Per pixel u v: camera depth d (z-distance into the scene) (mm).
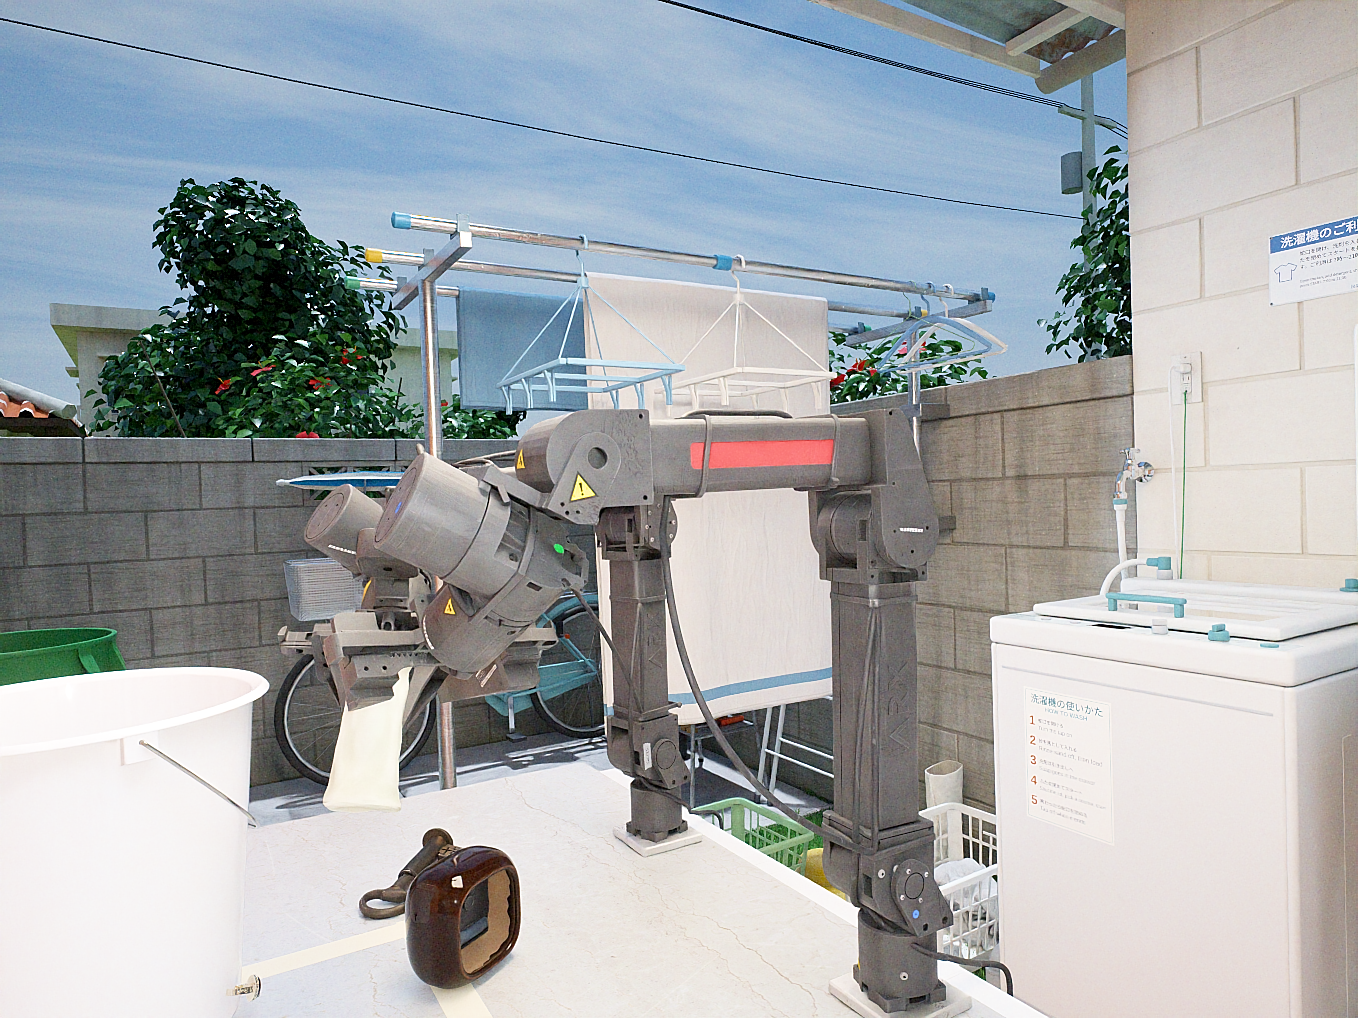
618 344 2102
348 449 3873
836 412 3115
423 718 4062
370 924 839
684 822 1021
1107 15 2150
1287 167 1860
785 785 3461
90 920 579
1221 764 1433
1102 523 2263
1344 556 1804
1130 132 2154
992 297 2437
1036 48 2550
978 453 2598
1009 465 2505
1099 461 2263
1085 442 2295
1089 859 1649
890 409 619
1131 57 2143
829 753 3253
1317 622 1487
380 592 727
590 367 2102
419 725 4053
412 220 1610
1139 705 1550
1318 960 1378
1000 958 1841
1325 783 1389
